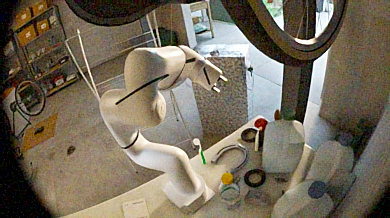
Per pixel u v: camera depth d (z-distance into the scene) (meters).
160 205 0.589
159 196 0.626
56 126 2.230
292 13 0.768
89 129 2.125
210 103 1.656
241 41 3.818
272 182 0.617
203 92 1.610
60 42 3.027
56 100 2.963
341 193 0.477
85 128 2.149
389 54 0.908
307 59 0.416
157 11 4.492
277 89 2.308
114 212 0.548
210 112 1.715
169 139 1.875
